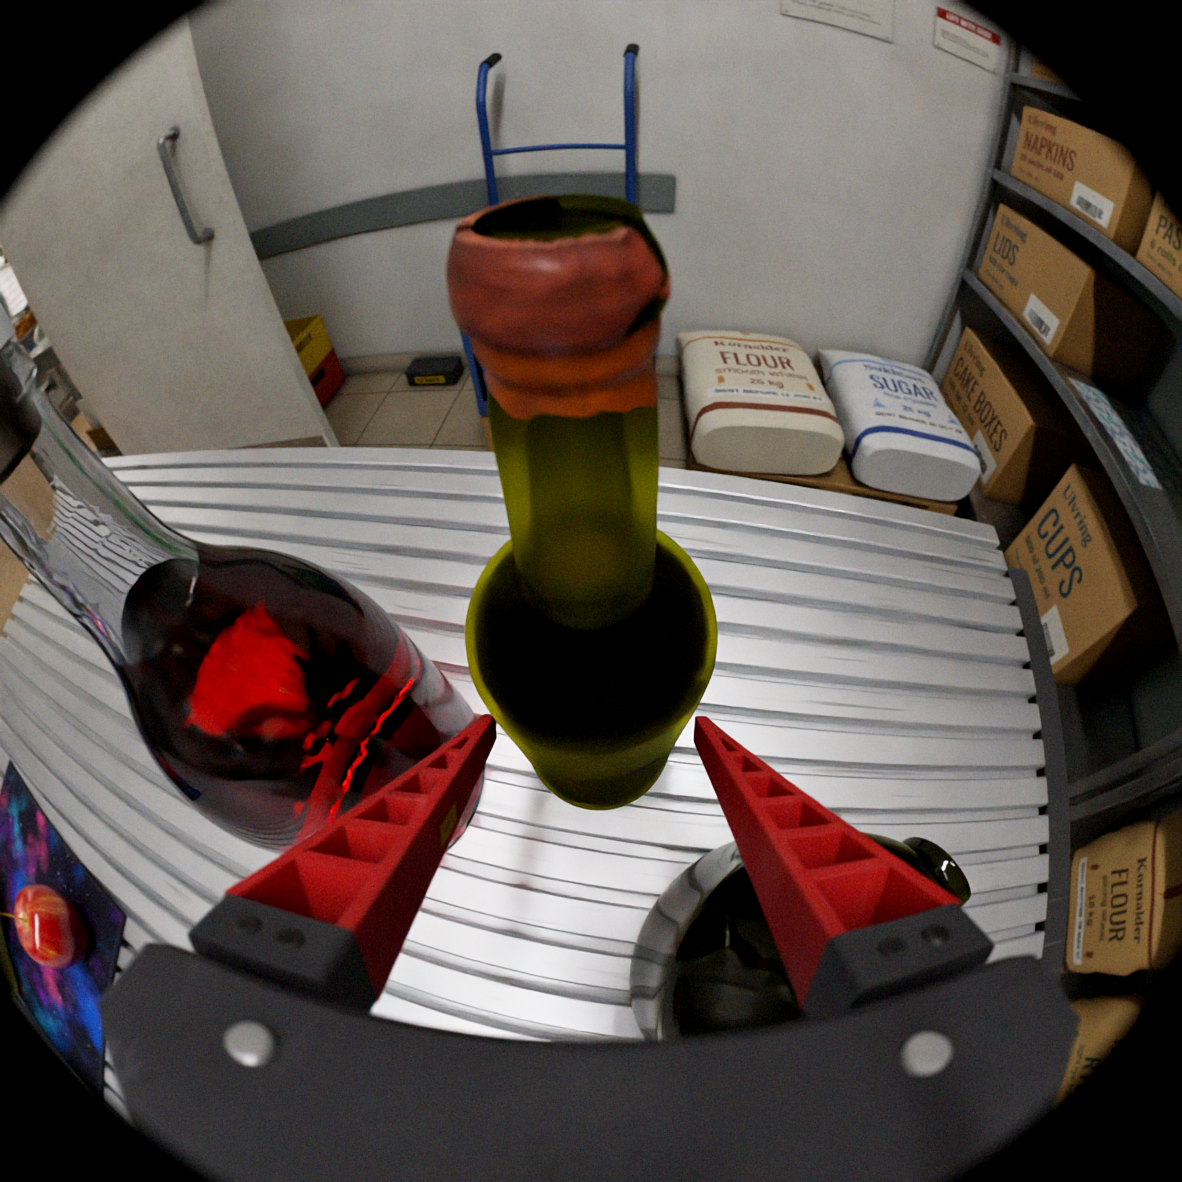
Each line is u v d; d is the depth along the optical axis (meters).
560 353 0.066
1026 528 0.936
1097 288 0.541
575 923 0.249
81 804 0.271
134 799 0.281
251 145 0.967
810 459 1.178
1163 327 0.542
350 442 1.620
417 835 0.089
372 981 0.059
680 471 0.425
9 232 0.416
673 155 1.039
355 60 0.770
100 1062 0.131
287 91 0.818
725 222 1.192
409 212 1.255
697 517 0.398
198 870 0.256
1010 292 0.845
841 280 1.254
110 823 0.276
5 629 0.380
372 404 1.732
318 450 0.474
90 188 0.466
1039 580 0.879
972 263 0.990
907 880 0.065
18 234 0.442
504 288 0.058
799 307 1.378
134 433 1.170
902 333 1.338
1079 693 0.815
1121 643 0.645
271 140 0.969
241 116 0.856
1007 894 0.226
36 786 0.280
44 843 0.239
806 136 0.891
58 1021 0.137
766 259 1.266
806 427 1.100
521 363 0.069
